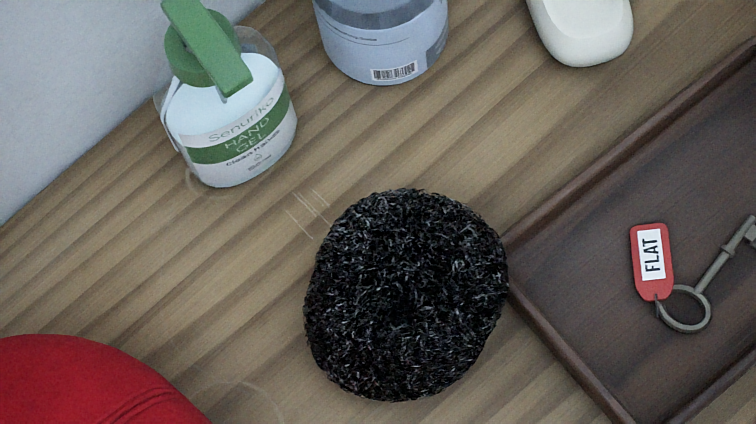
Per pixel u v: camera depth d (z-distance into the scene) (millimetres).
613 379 707
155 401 619
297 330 733
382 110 767
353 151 761
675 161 740
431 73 772
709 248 724
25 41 665
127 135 774
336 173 758
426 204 687
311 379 724
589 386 691
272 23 788
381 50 728
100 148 772
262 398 723
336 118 768
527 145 755
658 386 704
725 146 741
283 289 740
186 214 757
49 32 674
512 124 759
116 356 637
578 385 713
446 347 688
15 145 725
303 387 723
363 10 691
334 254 685
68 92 726
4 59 663
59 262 753
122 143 772
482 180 751
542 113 760
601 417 707
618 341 713
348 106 769
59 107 730
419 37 729
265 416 720
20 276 753
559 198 719
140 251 752
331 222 749
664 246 720
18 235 760
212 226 754
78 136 765
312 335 707
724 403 705
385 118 766
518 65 770
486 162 754
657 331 713
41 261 754
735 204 730
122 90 764
